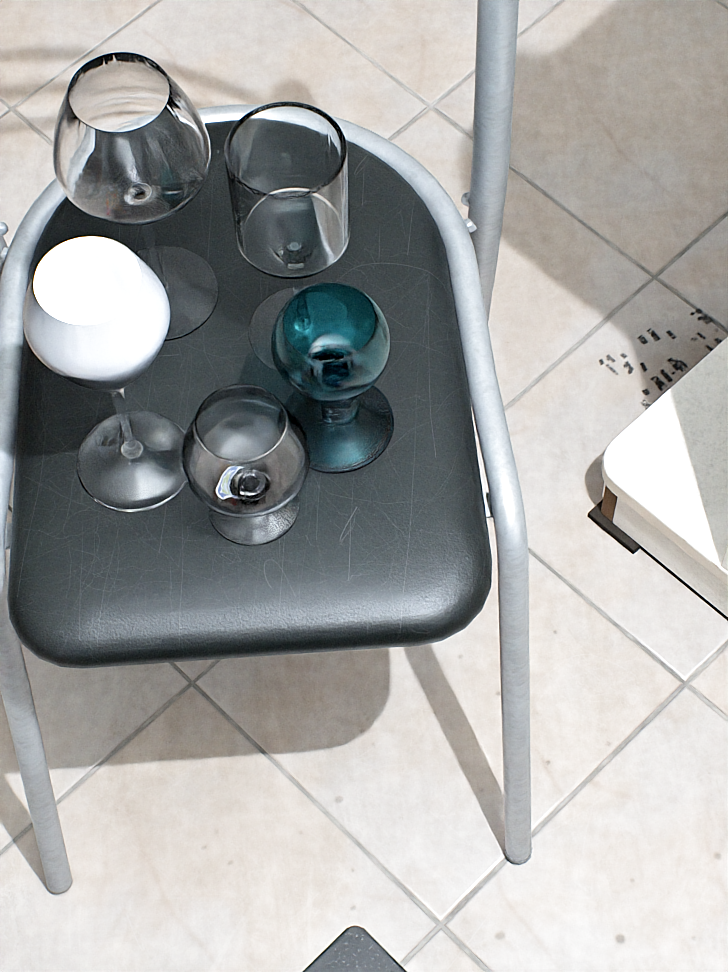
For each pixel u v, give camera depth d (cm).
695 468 178.3
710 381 182.5
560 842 172.3
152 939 169.4
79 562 135.0
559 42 213.8
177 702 179.3
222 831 173.6
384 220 147.6
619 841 172.2
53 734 178.3
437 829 173.1
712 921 168.8
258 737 177.5
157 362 142.2
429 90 211.4
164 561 134.8
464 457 138.6
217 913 170.2
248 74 213.0
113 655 133.4
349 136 153.8
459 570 134.4
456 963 167.7
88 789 175.7
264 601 133.5
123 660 133.7
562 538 186.0
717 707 177.8
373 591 133.6
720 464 178.5
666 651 180.4
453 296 146.6
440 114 210.0
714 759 175.4
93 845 173.4
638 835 172.4
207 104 211.3
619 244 201.4
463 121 209.3
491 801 174.2
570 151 207.0
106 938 169.6
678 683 178.9
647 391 193.1
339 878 171.3
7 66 214.4
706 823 172.8
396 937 168.9
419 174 151.7
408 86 211.7
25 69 214.2
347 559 134.5
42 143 209.4
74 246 120.9
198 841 173.2
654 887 170.3
